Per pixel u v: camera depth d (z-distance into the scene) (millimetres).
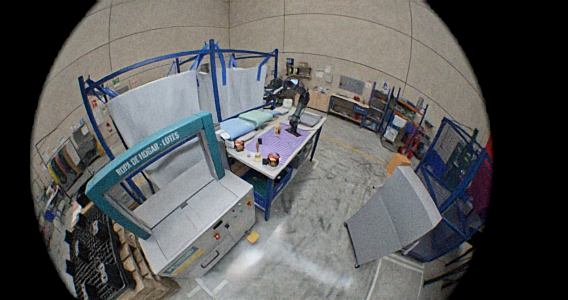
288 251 1219
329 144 2868
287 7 2718
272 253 1208
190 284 846
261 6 3096
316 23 2764
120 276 273
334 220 1472
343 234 1304
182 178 973
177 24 2719
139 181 1871
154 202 769
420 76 1411
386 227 710
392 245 575
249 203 979
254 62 5528
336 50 3147
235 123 1166
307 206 1664
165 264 461
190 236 627
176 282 814
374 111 3577
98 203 253
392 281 594
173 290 681
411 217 472
